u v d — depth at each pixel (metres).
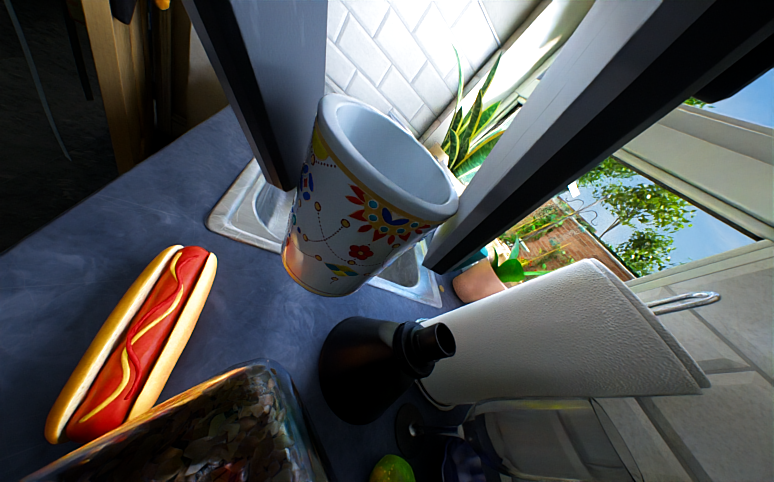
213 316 0.193
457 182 0.775
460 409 0.350
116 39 0.463
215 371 0.175
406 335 0.206
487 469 0.319
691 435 0.223
